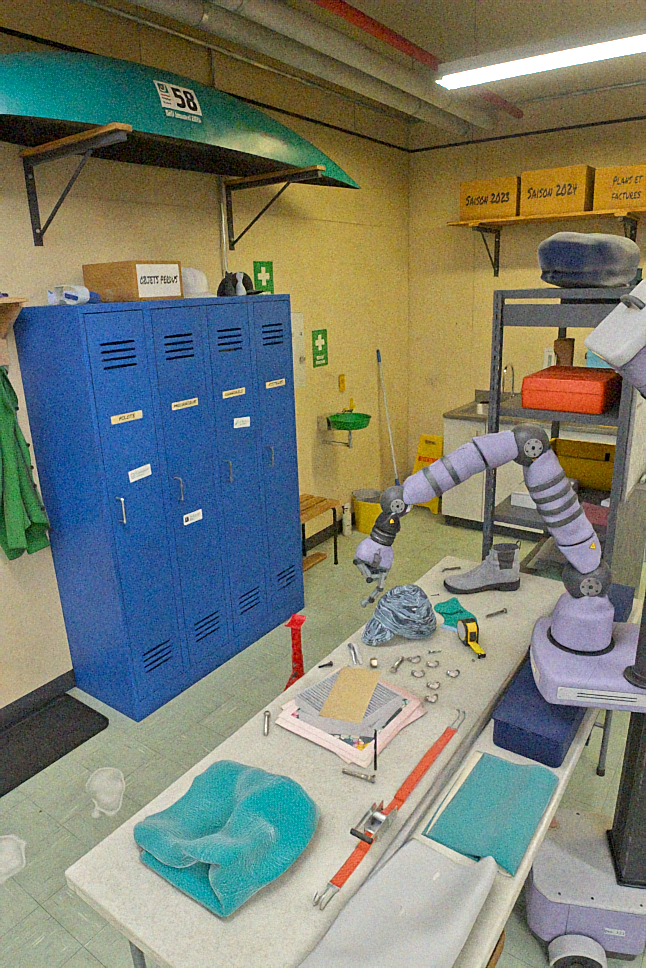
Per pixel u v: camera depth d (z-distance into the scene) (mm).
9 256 2461
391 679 1794
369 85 3444
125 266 2481
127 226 2888
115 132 2107
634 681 1372
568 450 3107
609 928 1609
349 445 4319
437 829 1285
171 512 2736
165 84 2293
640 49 2772
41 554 2777
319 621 3554
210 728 2707
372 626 1971
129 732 2694
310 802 1271
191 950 1055
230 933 1083
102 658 2784
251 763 1490
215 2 2281
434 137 4700
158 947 1061
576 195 3856
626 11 3371
